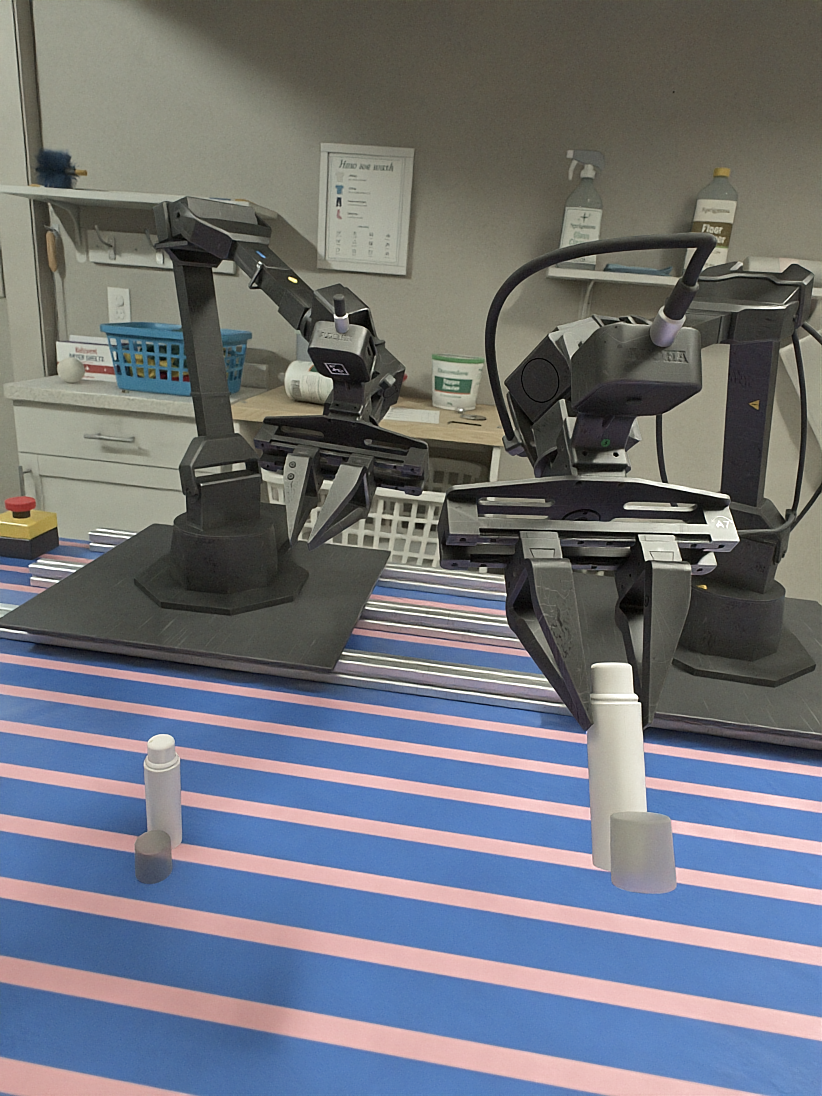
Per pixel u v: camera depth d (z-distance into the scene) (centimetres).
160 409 192.4
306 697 77.5
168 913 50.1
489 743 72.1
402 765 67.7
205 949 47.7
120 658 82.2
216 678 79.8
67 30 203.6
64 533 211.5
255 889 52.7
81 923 48.8
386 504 227.9
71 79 207.4
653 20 185.2
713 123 190.5
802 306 63.3
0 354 236.1
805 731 71.8
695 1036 44.6
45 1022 42.3
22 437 202.8
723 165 193.2
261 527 92.1
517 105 195.1
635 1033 44.4
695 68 187.3
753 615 81.8
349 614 89.2
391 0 191.3
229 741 69.2
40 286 222.1
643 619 35.4
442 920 51.3
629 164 196.0
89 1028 42.2
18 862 53.3
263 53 199.0
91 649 83.2
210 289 87.9
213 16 197.8
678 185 196.0
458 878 55.1
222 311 222.4
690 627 85.1
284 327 221.5
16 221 216.1
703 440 215.9
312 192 208.5
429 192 204.5
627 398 32.5
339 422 62.5
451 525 35.9
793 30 182.1
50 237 218.2
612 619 93.9
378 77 197.3
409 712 76.3
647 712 33.7
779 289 62.9
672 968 49.0
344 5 193.0
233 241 77.9
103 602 87.1
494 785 66.0
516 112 195.6
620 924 52.2
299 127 203.6
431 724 74.5
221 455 89.6
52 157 191.6
